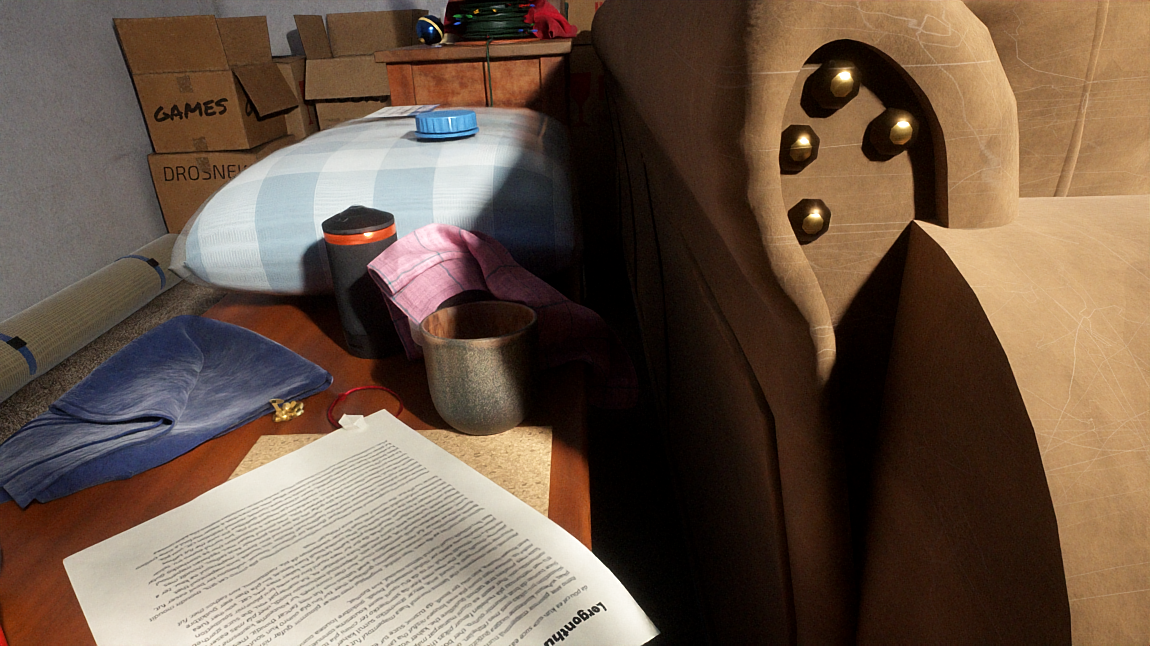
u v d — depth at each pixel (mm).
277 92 2656
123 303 2098
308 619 346
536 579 362
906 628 272
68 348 1869
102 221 2350
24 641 345
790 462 315
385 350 620
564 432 497
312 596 359
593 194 2581
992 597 212
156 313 2203
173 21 2322
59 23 2188
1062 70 329
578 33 2414
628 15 647
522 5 1370
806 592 341
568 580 362
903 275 263
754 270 262
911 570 266
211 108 2456
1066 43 325
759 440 395
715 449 675
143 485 462
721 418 581
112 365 551
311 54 2891
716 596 765
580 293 751
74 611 361
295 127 2902
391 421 515
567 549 384
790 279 253
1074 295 211
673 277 840
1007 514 203
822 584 319
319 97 2798
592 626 337
